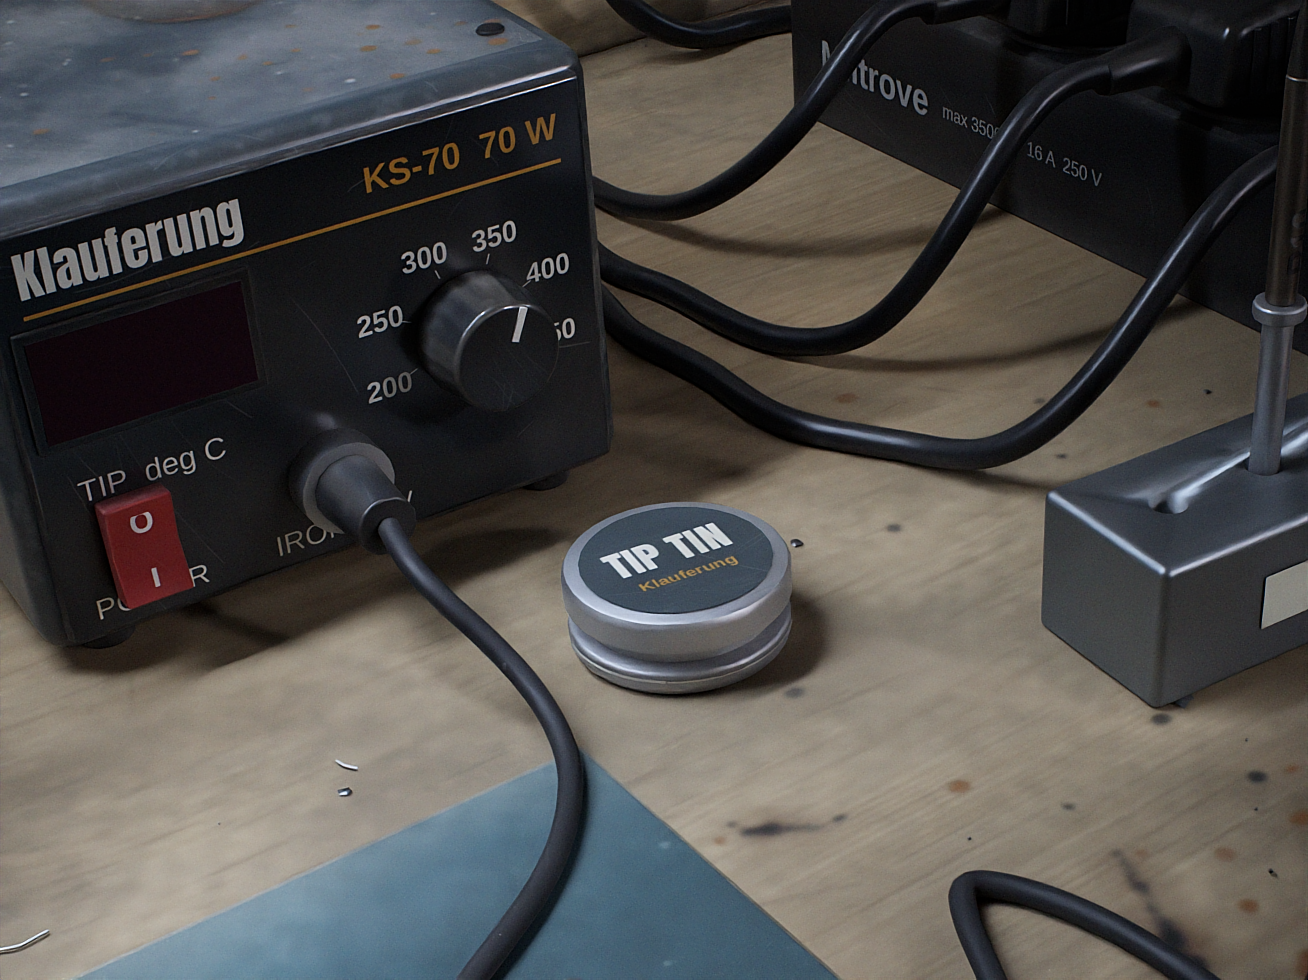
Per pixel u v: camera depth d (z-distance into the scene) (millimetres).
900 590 452
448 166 431
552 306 458
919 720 418
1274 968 361
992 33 572
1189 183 527
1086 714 416
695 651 421
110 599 438
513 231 445
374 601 460
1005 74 567
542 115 437
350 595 462
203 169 409
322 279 429
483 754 418
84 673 446
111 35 457
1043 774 403
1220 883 377
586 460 481
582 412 475
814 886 383
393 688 436
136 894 392
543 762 415
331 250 427
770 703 425
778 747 414
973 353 527
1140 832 389
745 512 447
